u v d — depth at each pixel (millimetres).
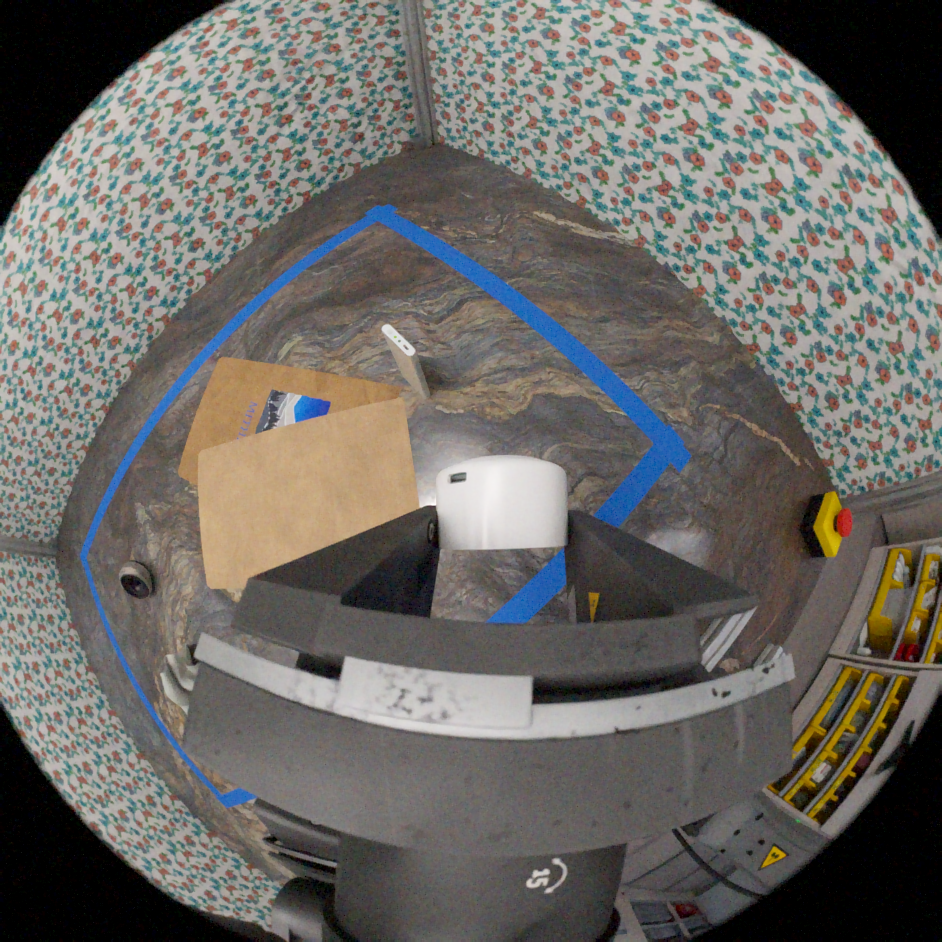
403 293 401
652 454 350
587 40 123
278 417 373
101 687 281
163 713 287
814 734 617
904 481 158
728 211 239
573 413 362
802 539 316
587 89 213
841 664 781
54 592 287
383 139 436
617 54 126
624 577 65
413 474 353
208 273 429
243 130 236
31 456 222
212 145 220
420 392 358
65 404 283
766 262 246
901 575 641
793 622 292
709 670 268
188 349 409
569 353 376
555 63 191
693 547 327
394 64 262
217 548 343
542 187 447
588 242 415
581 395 366
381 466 355
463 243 417
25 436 192
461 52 229
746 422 353
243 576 336
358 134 393
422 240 421
